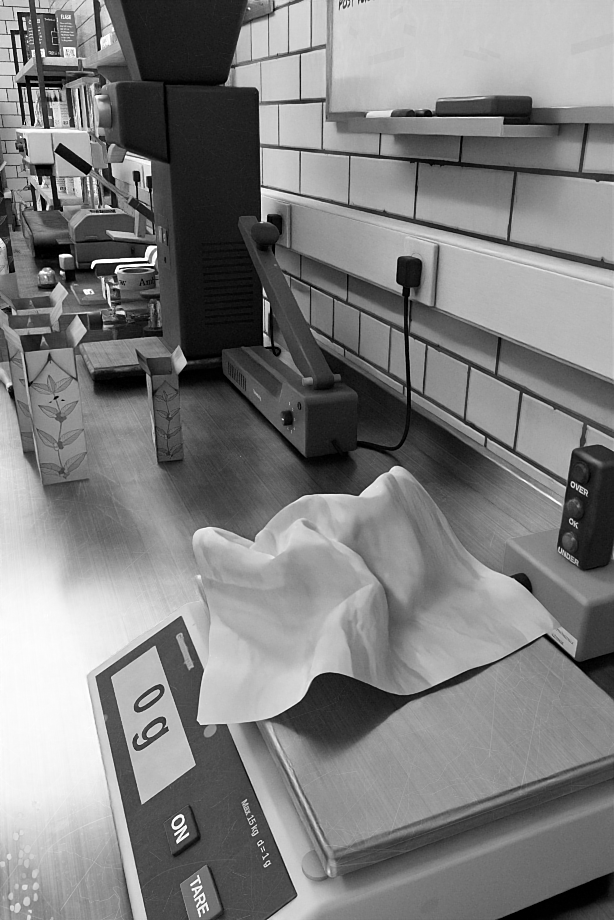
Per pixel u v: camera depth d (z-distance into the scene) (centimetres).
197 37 135.2
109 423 130.4
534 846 46.3
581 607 70.1
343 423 115.4
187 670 60.1
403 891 43.1
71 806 57.5
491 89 93.9
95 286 232.1
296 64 152.0
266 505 102.8
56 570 87.7
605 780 47.5
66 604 81.5
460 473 110.4
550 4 82.5
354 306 142.9
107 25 342.7
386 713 50.5
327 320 155.9
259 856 44.9
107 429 127.8
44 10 553.0
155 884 46.7
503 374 102.3
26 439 118.0
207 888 44.5
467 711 50.7
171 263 150.1
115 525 97.5
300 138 155.4
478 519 99.6
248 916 42.4
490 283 93.7
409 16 108.7
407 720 49.9
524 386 98.5
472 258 96.5
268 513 100.7
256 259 132.0
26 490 106.6
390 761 46.7
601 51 76.8
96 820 56.4
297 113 155.0
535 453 98.3
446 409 117.3
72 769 60.8
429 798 44.1
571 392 90.3
